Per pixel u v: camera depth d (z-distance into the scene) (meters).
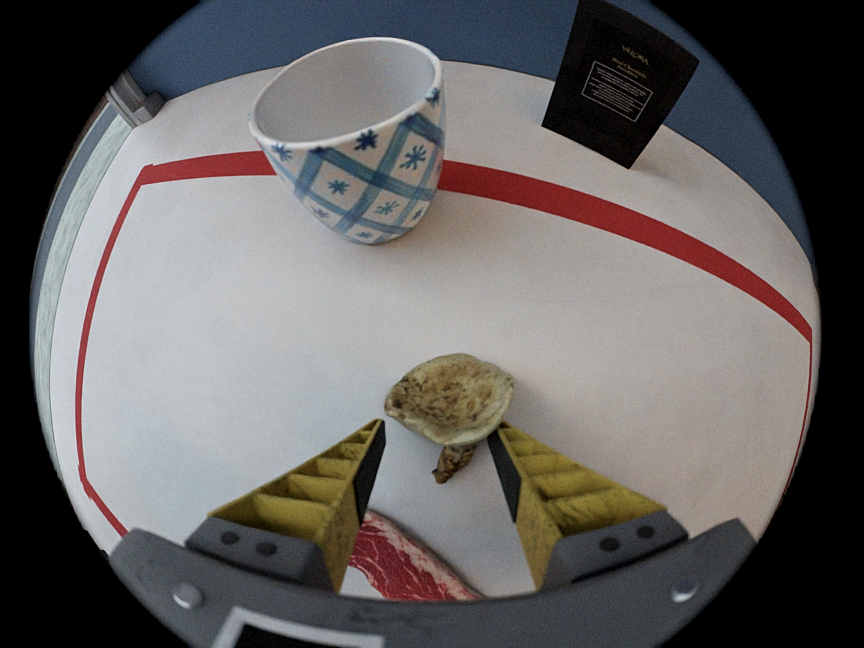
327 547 0.058
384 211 0.136
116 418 0.173
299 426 0.169
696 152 0.201
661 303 0.173
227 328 0.183
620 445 0.157
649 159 0.197
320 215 0.139
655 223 0.185
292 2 0.153
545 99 0.212
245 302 0.186
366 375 0.173
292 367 0.176
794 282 0.167
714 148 0.190
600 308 0.174
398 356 0.175
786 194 0.138
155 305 0.191
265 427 0.169
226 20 0.152
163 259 0.199
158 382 0.178
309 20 0.182
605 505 0.067
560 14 0.141
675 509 0.143
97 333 0.191
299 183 0.112
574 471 0.082
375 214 0.136
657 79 0.107
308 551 0.051
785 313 0.162
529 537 0.070
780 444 0.135
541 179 0.194
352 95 0.141
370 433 0.126
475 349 0.173
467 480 0.159
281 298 0.185
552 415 0.164
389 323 0.178
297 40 0.208
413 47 0.101
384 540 0.145
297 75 0.110
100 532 0.143
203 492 0.161
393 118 0.089
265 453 0.166
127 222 0.214
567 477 0.081
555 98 0.171
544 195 0.191
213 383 0.176
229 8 0.132
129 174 0.234
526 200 0.190
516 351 0.172
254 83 0.241
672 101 0.114
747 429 0.148
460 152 0.201
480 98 0.213
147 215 0.212
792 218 0.158
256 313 0.184
